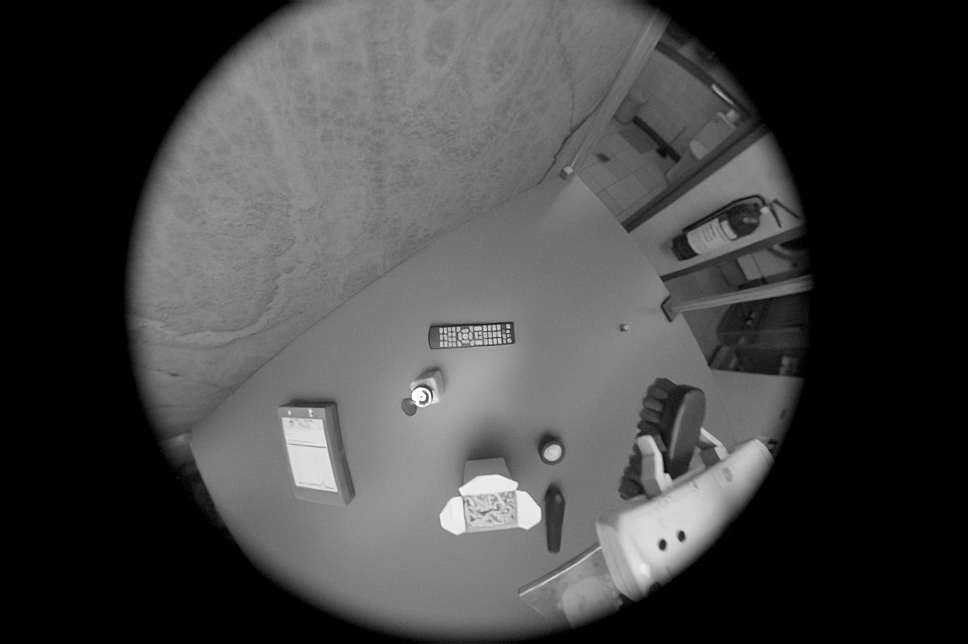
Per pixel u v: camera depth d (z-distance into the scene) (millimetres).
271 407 385
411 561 304
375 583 279
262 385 397
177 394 218
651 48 164
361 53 99
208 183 97
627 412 382
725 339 1198
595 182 1580
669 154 1708
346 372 409
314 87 102
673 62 1001
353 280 394
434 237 453
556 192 502
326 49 83
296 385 400
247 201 137
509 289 446
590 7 113
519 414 390
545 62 177
